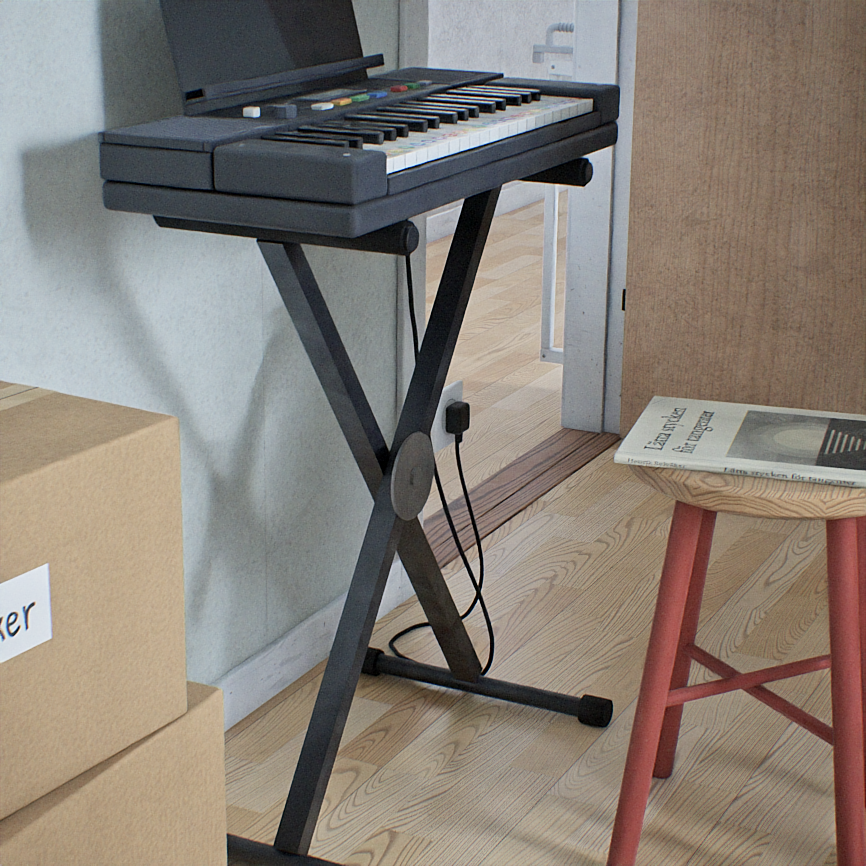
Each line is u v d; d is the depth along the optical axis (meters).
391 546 2.107
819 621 2.725
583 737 2.362
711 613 2.748
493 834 2.128
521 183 5.794
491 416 3.679
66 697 1.453
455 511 3.142
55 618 1.426
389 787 2.231
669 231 3.363
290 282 1.901
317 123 1.900
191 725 1.600
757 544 3.022
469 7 5.305
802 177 3.213
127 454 1.467
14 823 1.412
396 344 2.658
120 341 2.061
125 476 1.469
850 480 1.861
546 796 2.214
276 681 2.461
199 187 1.768
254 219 1.750
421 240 2.652
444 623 2.353
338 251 2.469
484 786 2.236
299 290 1.906
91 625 1.464
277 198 1.739
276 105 1.900
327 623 2.566
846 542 1.901
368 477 2.144
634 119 3.344
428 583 2.287
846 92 3.137
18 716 1.409
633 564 2.932
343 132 1.857
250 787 2.227
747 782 2.253
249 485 2.352
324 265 2.441
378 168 1.727
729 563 2.941
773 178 3.239
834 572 1.910
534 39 5.734
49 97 1.892
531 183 5.840
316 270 2.425
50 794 1.455
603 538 3.040
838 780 1.948
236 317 2.268
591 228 3.474
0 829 1.403
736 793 2.227
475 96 2.144
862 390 3.253
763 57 3.195
